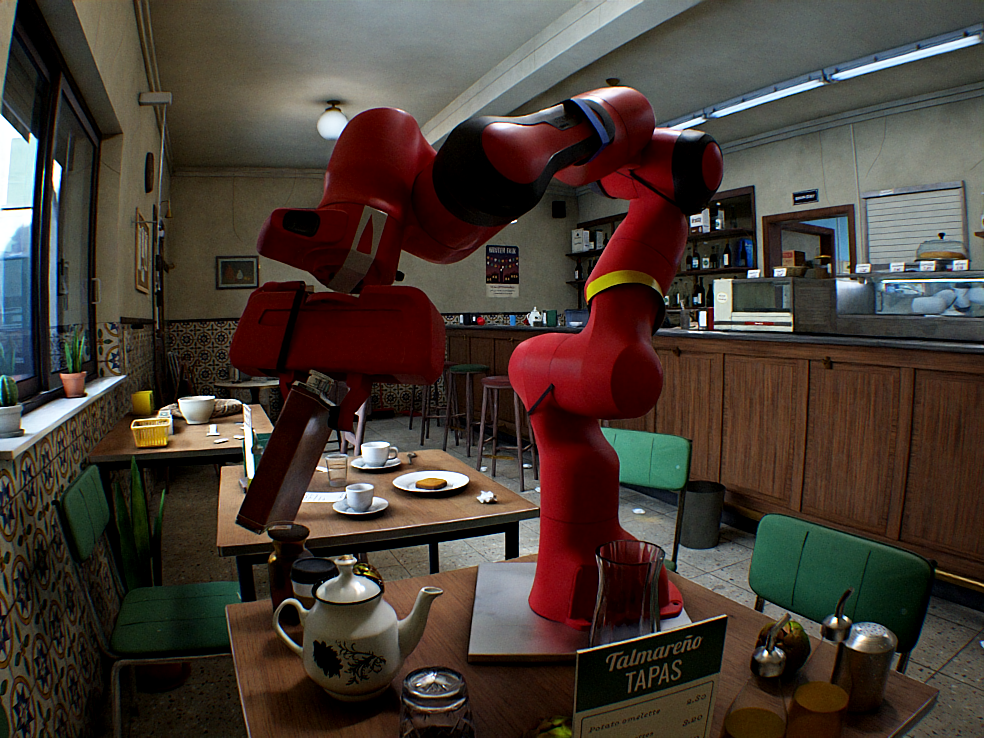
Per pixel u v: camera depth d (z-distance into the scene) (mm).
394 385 7552
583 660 372
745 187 5668
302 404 444
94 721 1406
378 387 7469
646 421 3889
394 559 2940
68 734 1149
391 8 3132
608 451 824
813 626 2032
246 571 1160
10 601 991
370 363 500
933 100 3675
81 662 1433
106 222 2782
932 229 3883
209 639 1271
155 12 2782
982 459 1893
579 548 801
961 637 1719
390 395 7539
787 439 2856
